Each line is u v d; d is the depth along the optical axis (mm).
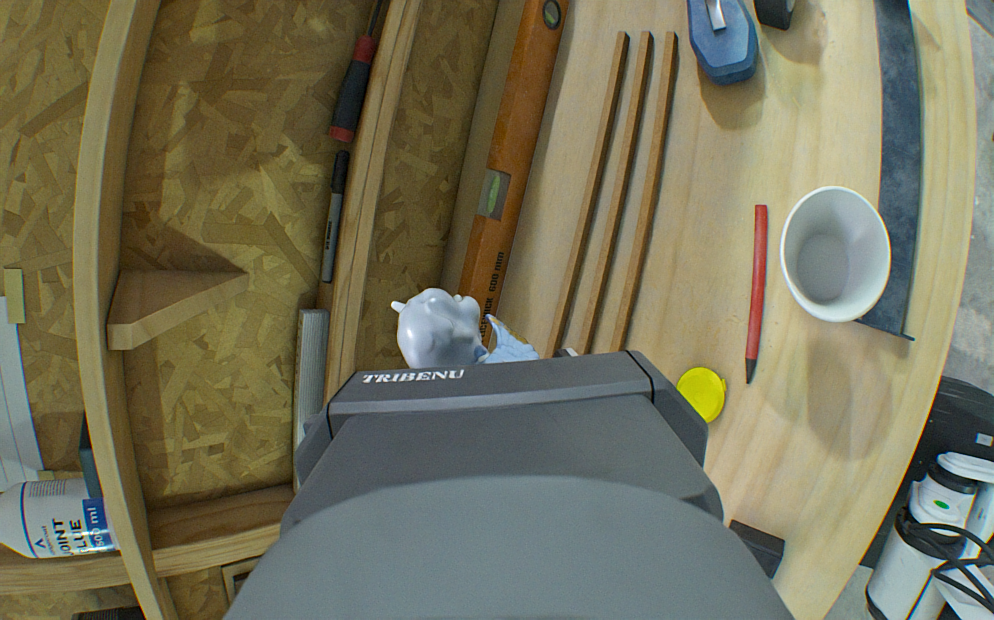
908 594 253
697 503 57
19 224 191
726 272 335
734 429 328
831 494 256
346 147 423
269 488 480
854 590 687
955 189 171
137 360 321
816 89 259
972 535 169
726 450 332
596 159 413
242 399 429
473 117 562
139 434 334
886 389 227
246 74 331
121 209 266
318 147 418
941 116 171
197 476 399
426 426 90
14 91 150
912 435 205
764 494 302
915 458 533
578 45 437
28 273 209
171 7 247
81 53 195
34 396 228
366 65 378
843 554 238
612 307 420
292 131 389
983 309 480
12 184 176
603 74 416
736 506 321
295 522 59
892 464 216
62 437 258
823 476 264
